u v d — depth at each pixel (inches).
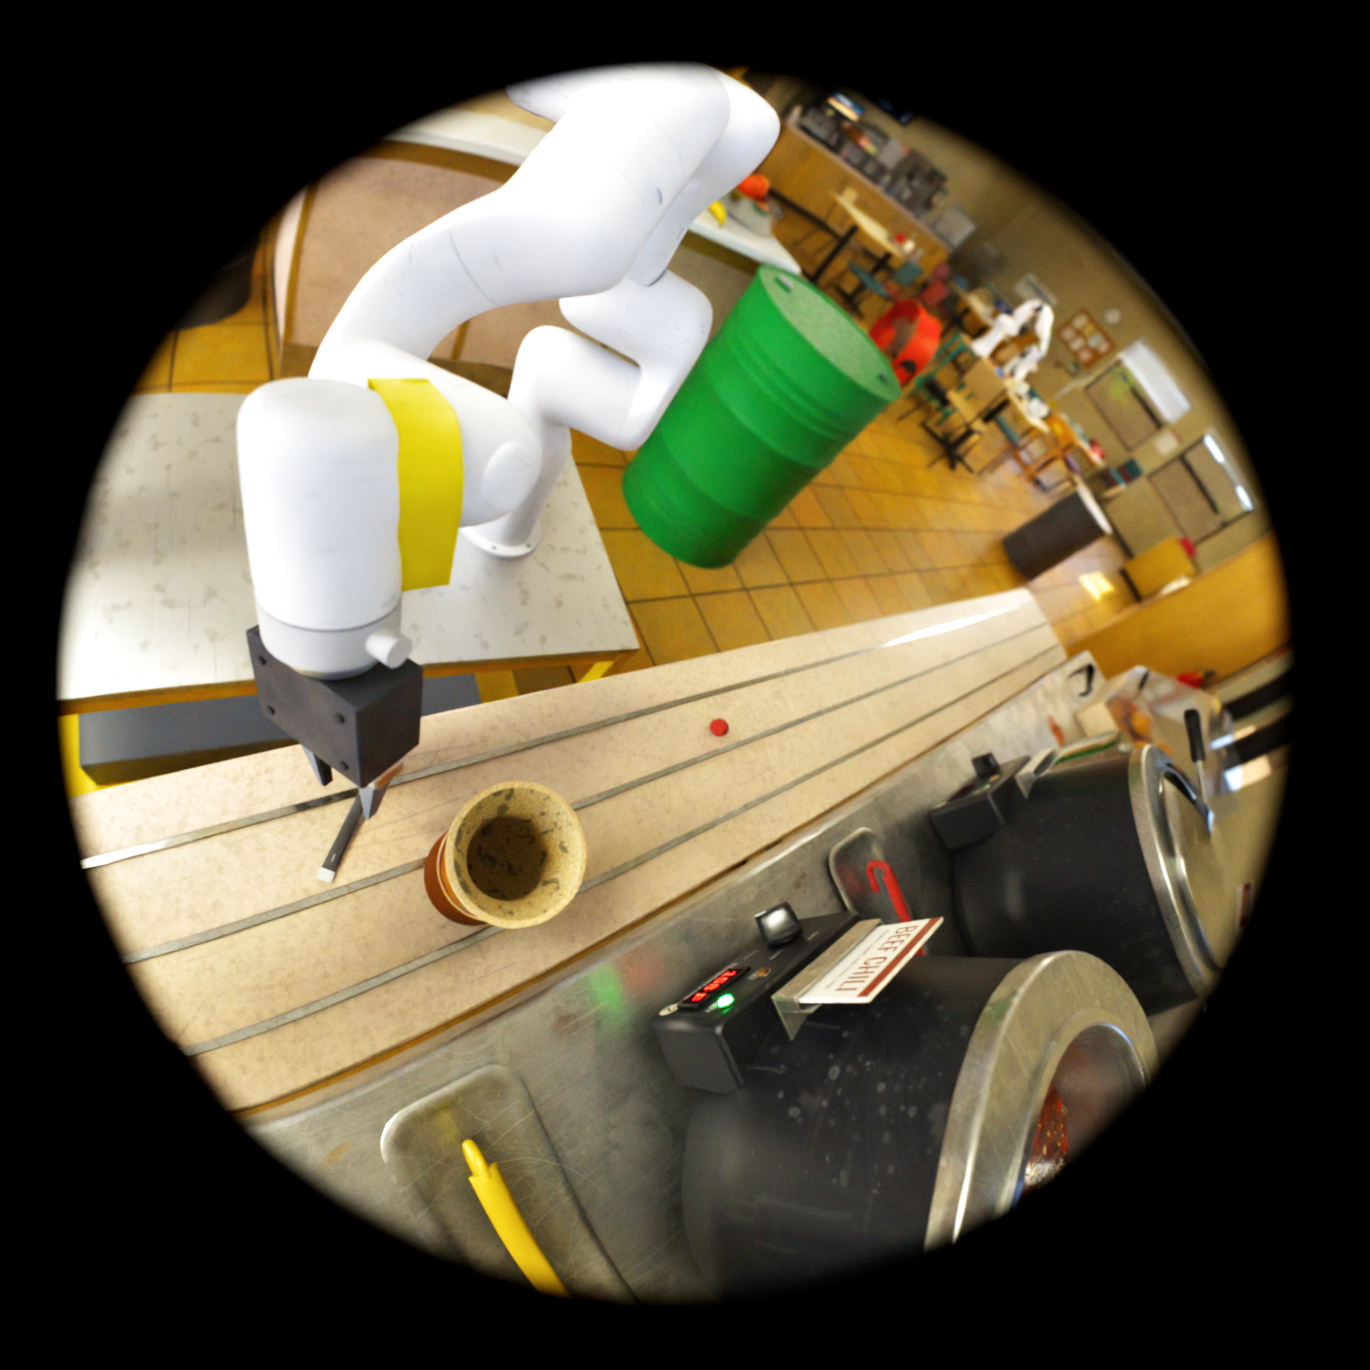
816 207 261.18
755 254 62.06
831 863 23.54
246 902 14.31
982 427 165.31
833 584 103.62
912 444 170.47
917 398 202.45
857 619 102.75
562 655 29.91
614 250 10.94
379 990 15.22
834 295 211.30
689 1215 12.81
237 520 23.15
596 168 9.86
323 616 9.90
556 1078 14.61
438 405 9.54
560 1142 13.85
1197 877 18.19
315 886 15.51
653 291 19.38
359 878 16.28
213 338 55.56
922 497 152.47
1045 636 60.58
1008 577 164.66
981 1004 10.93
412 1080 12.79
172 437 22.69
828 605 99.43
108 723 28.08
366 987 15.00
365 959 15.39
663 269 19.39
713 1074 13.74
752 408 62.57
